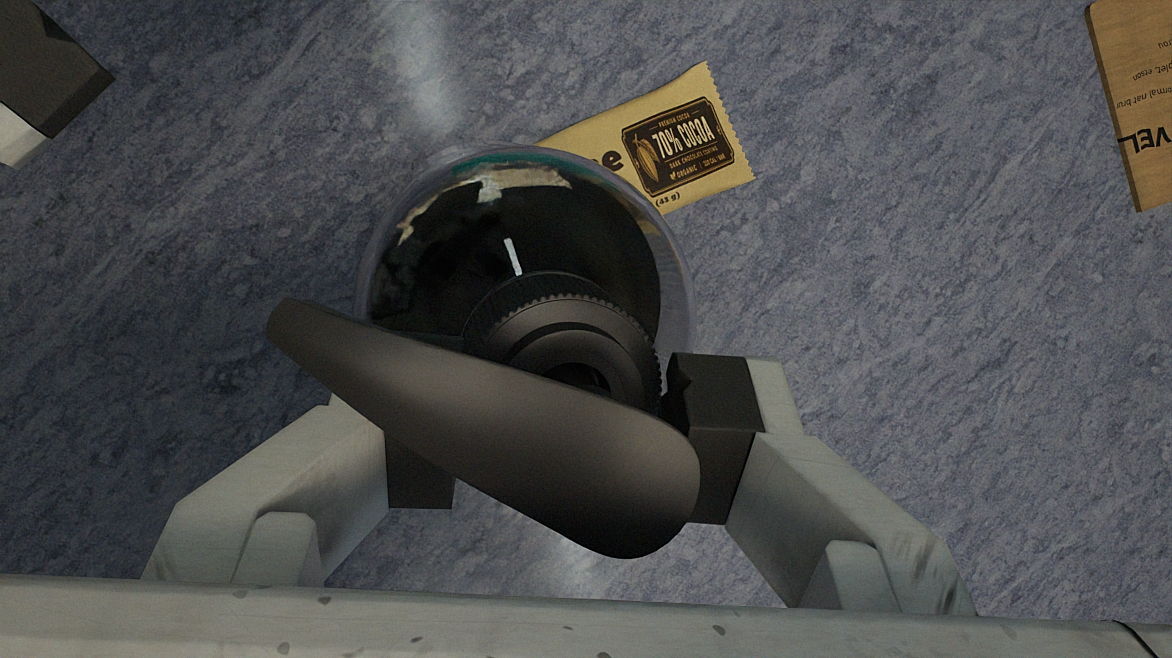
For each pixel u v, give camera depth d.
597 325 0.121
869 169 0.436
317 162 0.398
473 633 0.065
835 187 0.434
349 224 0.402
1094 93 0.451
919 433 0.447
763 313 0.432
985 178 0.445
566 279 0.133
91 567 0.394
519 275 0.136
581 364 0.125
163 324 0.393
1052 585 0.462
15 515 0.388
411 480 0.104
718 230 0.426
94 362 0.389
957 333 0.447
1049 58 0.446
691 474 0.091
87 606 0.063
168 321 0.393
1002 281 0.449
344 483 0.094
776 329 0.433
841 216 0.435
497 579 0.420
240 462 0.086
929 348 0.445
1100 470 0.462
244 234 0.396
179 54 0.388
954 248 0.444
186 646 0.061
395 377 0.083
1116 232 0.456
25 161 0.089
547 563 0.423
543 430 0.088
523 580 0.422
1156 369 0.464
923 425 0.447
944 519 0.451
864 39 0.432
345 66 0.398
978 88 0.442
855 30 0.431
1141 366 0.462
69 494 0.391
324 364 0.084
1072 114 0.450
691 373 0.108
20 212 0.382
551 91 0.412
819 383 0.438
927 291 0.443
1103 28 0.445
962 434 0.450
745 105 0.425
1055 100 0.448
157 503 0.396
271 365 0.400
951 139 0.441
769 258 0.431
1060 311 0.454
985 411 0.451
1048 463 0.458
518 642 0.065
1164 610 0.472
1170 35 0.450
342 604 0.066
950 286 0.445
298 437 0.090
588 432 0.089
